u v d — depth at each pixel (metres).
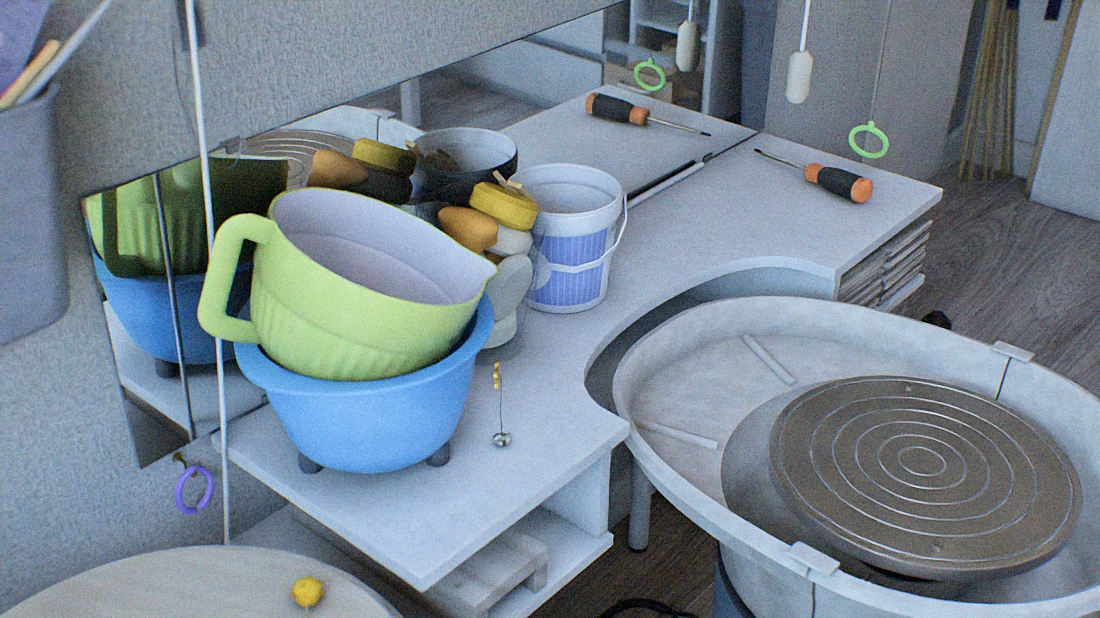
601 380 1.447
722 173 1.638
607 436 1.133
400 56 1.163
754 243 1.466
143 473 1.099
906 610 0.989
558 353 1.254
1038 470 1.166
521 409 1.169
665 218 1.521
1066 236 2.673
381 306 0.933
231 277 0.969
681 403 1.306
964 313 2.388
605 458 1.160
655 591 1.722
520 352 1.255
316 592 0.939
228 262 0.959
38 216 0.787
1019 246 2.631
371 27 1.121
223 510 1.196
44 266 0.808
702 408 1.302
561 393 1.192
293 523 1.223
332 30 1.086
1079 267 2.552
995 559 1.060
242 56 1.021
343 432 0.998
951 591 1.184
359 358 0.959
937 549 1.065
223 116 1.027
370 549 1.008
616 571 1.756
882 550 1.068
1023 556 1.063
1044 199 2.796
